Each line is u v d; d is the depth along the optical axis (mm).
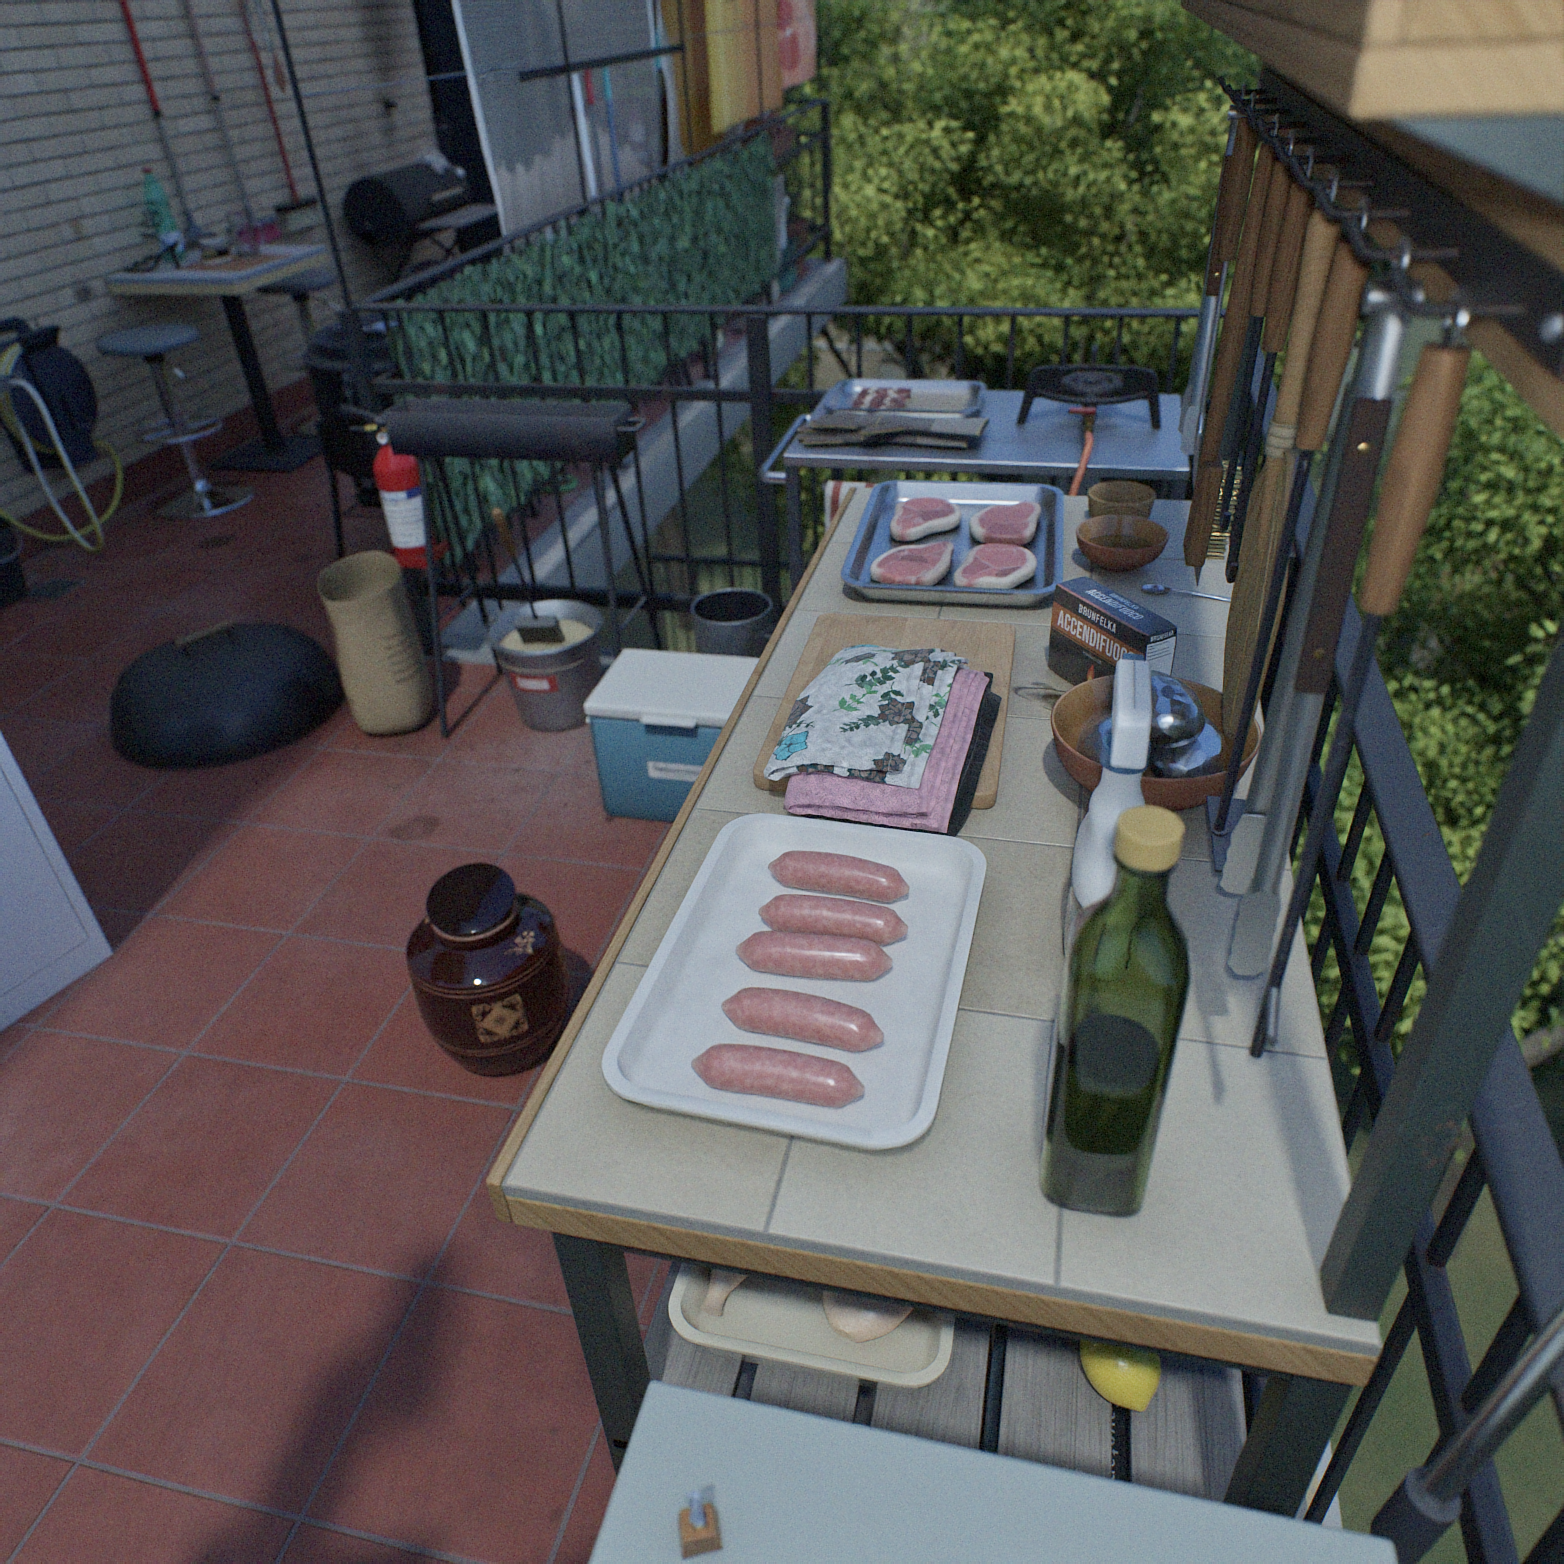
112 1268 1757
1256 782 796
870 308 2562
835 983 916
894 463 2168
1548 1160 687
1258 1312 681
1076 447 2168
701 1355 1038
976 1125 800
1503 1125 709
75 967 2287
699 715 2448
